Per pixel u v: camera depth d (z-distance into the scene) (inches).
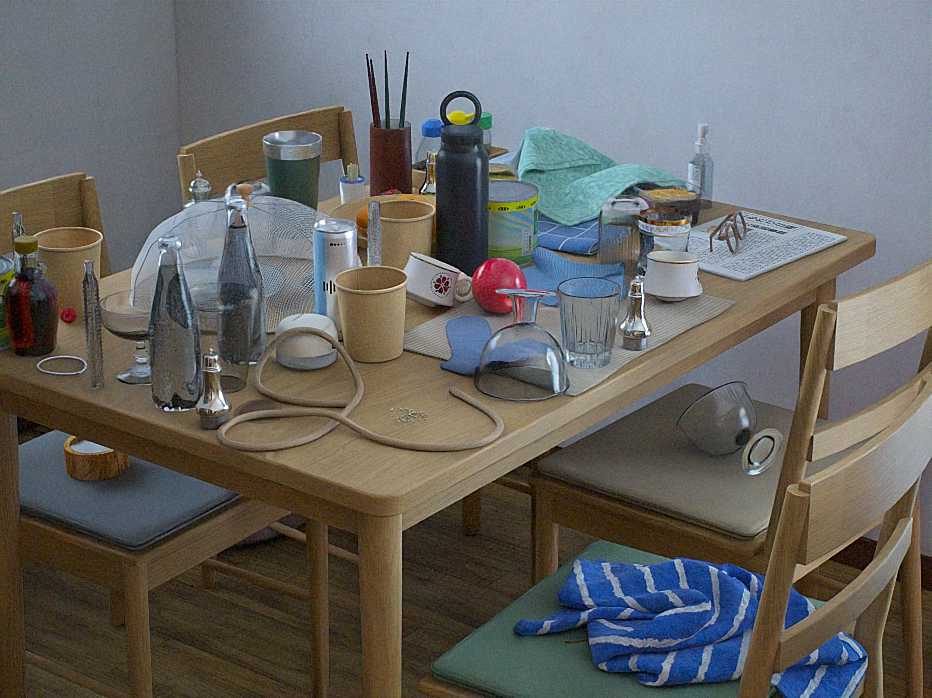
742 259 120.55
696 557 114.41
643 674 95.75
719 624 99.10
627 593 101.65
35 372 104.36
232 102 169.42
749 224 126.81
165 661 132.68
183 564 114.36
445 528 150.81
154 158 172.42
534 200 119.20
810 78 136.69
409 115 158.42
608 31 145.26
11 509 111.41
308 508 97.14
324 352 104.22
